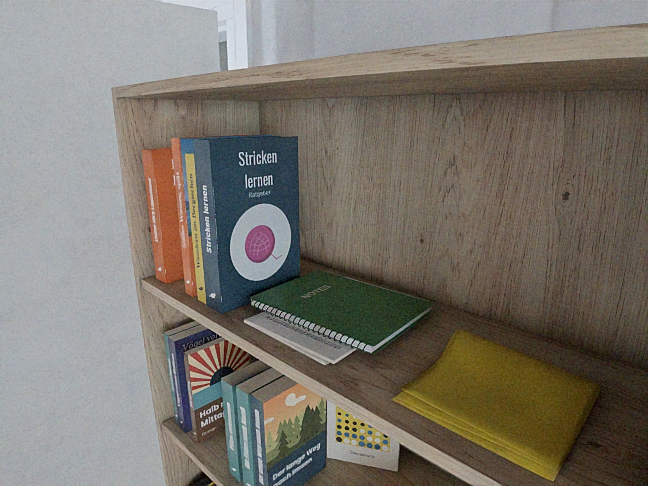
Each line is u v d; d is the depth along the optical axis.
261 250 0.625
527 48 0.239
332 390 0.428
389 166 0.646
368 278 0.722
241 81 0.422
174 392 0.780
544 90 0.462
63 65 0.673
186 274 0.651
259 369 0.663
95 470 0.847
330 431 0.707
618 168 0.443
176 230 0.698
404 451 0.737
